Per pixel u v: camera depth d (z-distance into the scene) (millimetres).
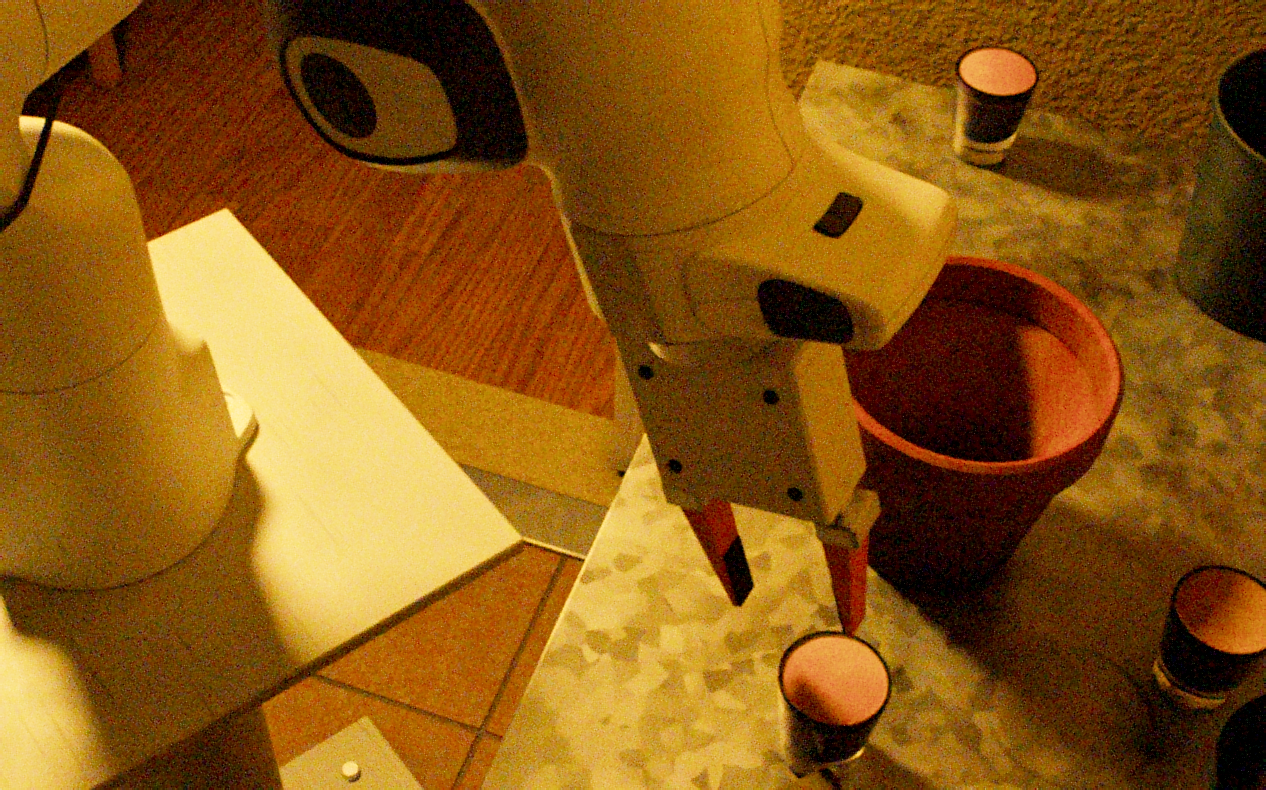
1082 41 1118
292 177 2339
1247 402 935
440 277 2216
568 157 537
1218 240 939
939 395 869
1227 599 774
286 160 2362
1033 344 828
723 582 719
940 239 546
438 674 1815
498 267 2231
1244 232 919
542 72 510
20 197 702
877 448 752
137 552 893
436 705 1790
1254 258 925
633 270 549
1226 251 937
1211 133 924
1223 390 941
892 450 745
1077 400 804
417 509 940
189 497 904
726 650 820
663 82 500
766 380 595
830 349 607
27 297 755
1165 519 880
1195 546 868
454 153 537
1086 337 801
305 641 881
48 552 884
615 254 548
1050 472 742
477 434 2038
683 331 562
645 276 550
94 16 705
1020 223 1028
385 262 2232
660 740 786
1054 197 1044
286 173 2344
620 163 525
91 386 812
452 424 2048
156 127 2403
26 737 840
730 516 706
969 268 823
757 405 608
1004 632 831
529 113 529
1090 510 882
